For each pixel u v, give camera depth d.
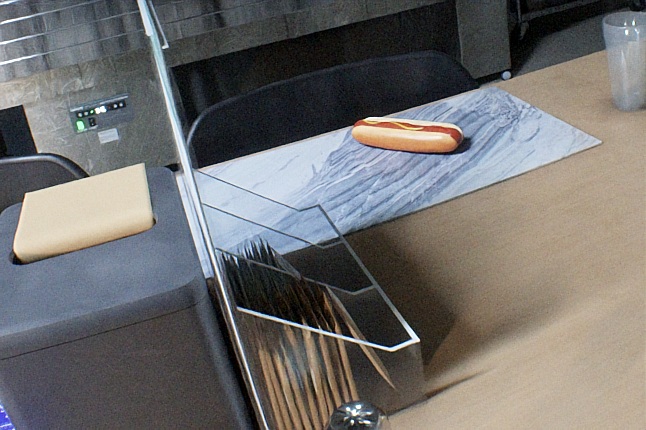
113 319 0.357
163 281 0.375
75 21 2.173
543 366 0.456
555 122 0.843
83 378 0.357
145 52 2.351
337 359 0.412
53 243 0.435
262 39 2.506
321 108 0.999
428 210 0.694
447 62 1.021
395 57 1.019
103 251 0.414
